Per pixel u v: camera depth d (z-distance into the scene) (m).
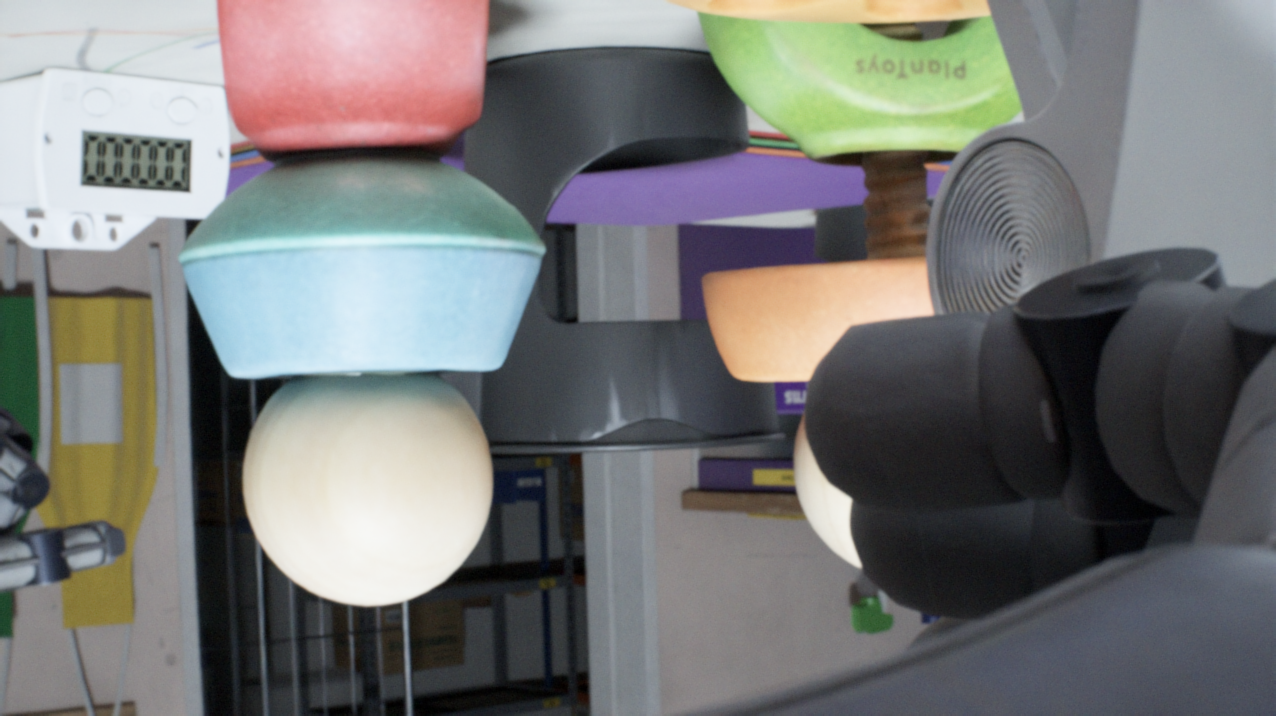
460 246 0.339
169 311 2.681
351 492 0.341
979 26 0.372
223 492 5.326
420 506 0.344
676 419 0.479
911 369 0.113
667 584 3.295
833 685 0.053
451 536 0.351
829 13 0.333
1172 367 0.098
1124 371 0.102
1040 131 0.140
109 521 2.559
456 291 0.341
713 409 0.485
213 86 0.520
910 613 3.714
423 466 0.345
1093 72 0.135
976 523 0.131
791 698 0.053
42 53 0.458
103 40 0.446
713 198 0.814
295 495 0.343
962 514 0.131
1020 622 0.055
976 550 0.131
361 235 0.331
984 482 0.113
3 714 2.483
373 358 0.339
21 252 2.528
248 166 0.648
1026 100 0.155
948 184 0.149
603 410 0.477
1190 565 0.055
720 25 0.381
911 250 0.389
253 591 6.765
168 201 0.509
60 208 0.480
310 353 0.338
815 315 0.362
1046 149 0.140
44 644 2.531
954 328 0.113
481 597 7.066
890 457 0.114
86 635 2.574
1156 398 0.100
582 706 7.240
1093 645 0.052
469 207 0.345
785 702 0.052
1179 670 0.051
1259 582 0.054
